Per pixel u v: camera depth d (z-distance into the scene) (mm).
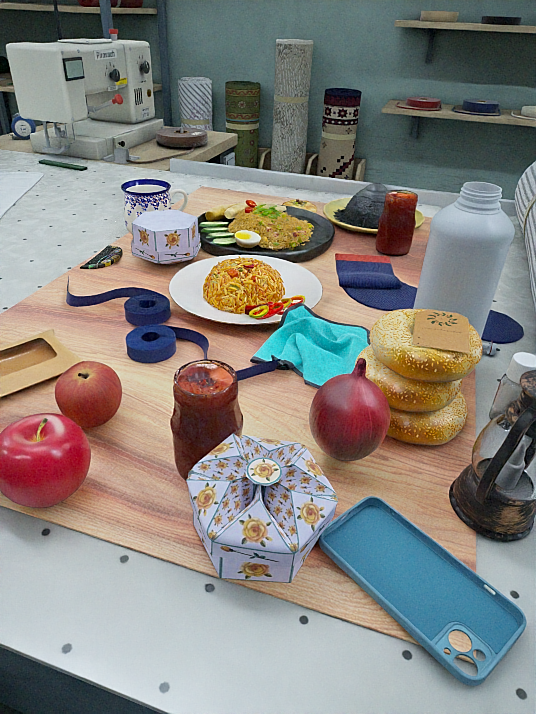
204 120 2823
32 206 1120
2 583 401
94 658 358
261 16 2647
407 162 2786
